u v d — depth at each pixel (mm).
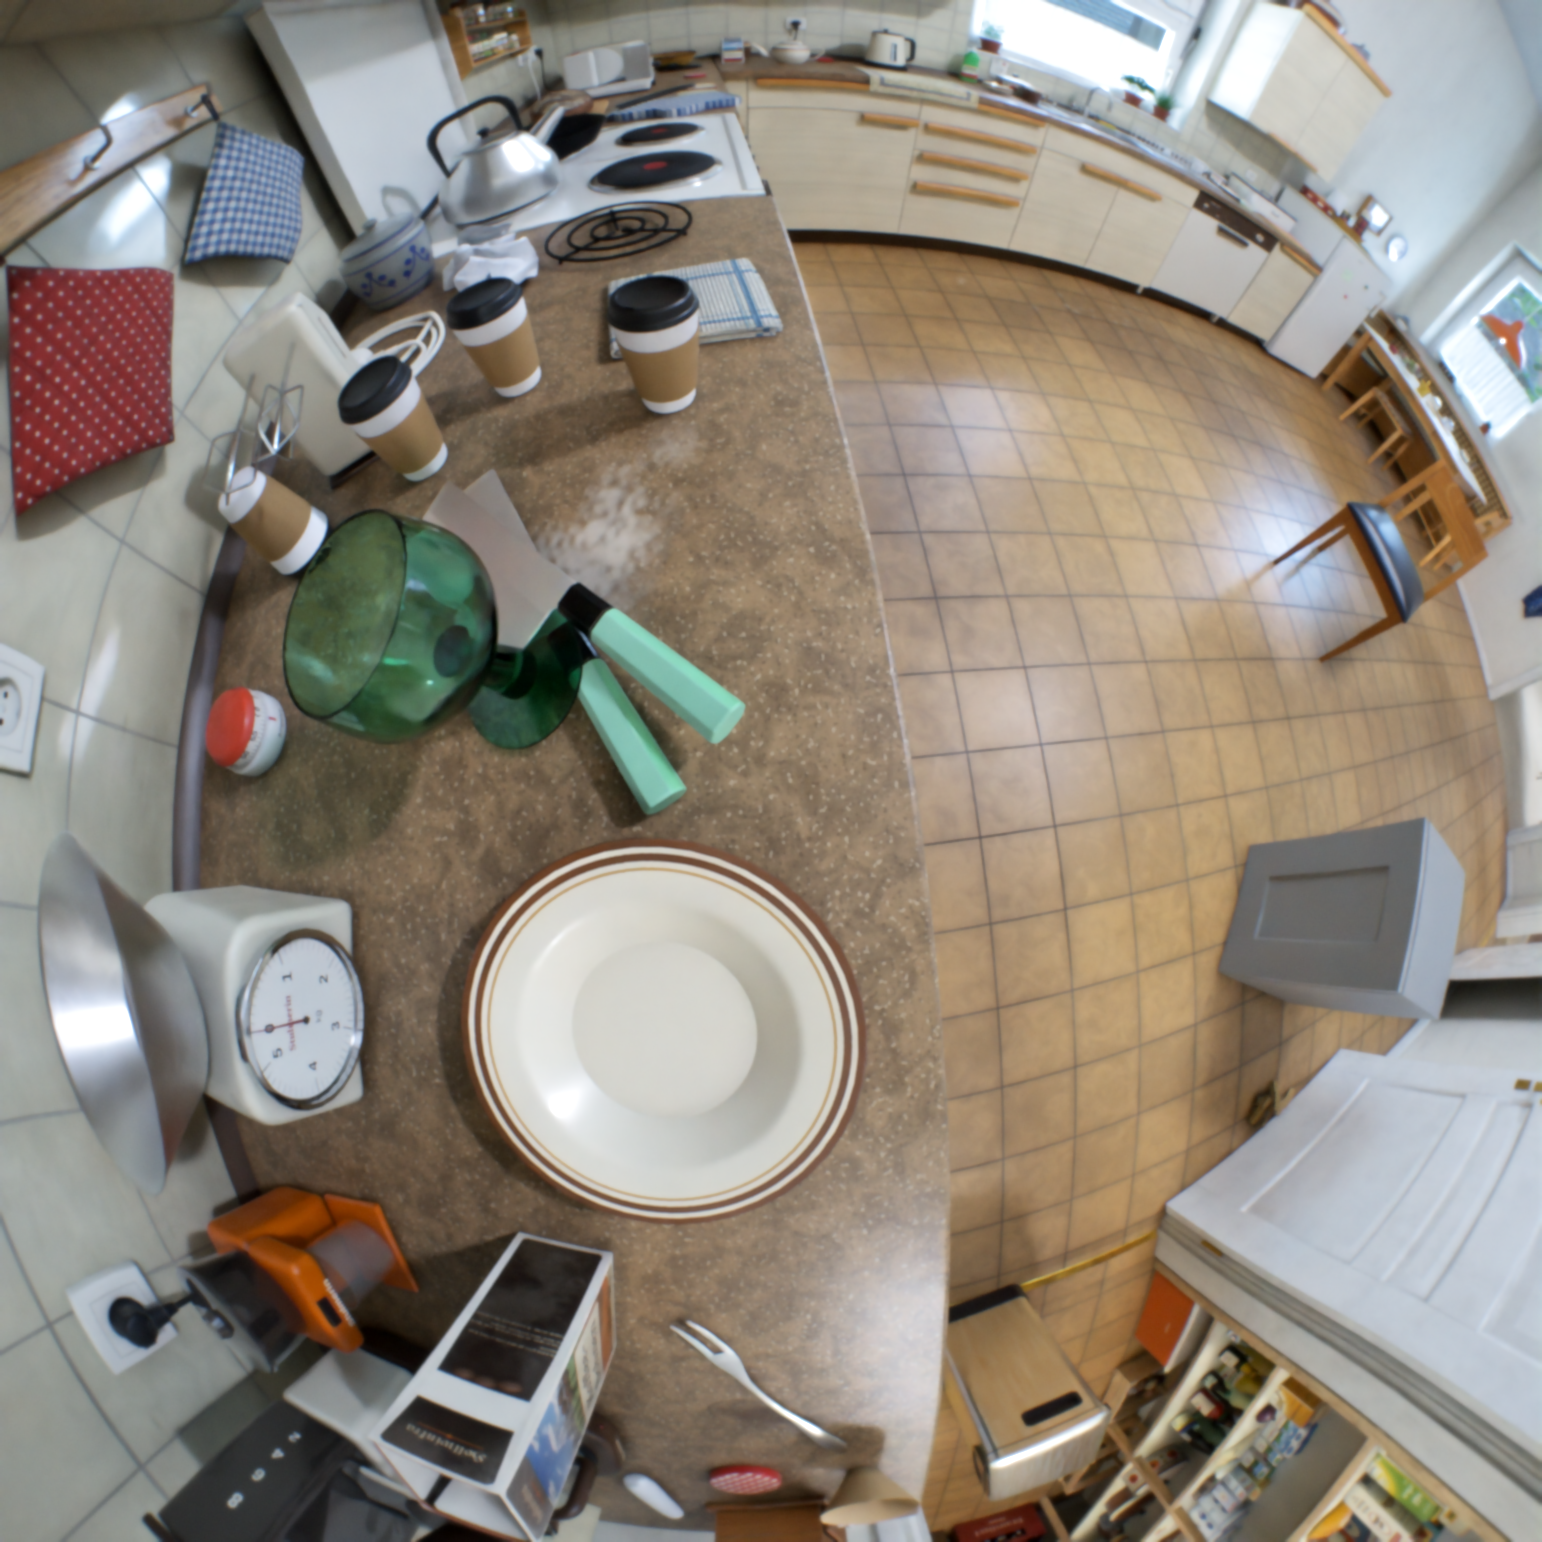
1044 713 1262
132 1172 89
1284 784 1227
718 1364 251
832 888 325
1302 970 834
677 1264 275
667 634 356
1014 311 1582
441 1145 288
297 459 402
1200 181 816
